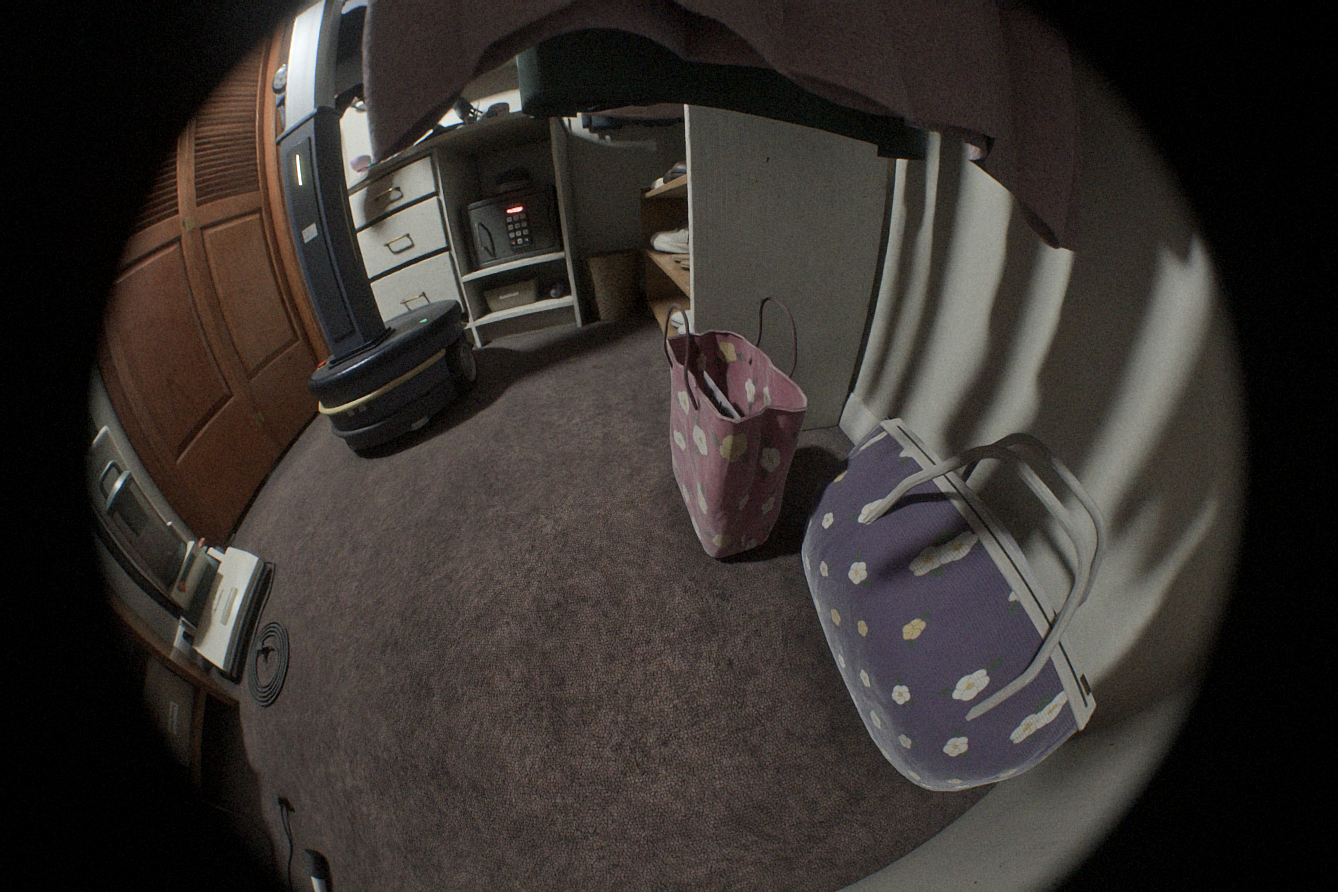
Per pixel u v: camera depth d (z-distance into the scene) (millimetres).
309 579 375
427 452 661
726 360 453
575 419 719
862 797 184
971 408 329
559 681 322
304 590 354
